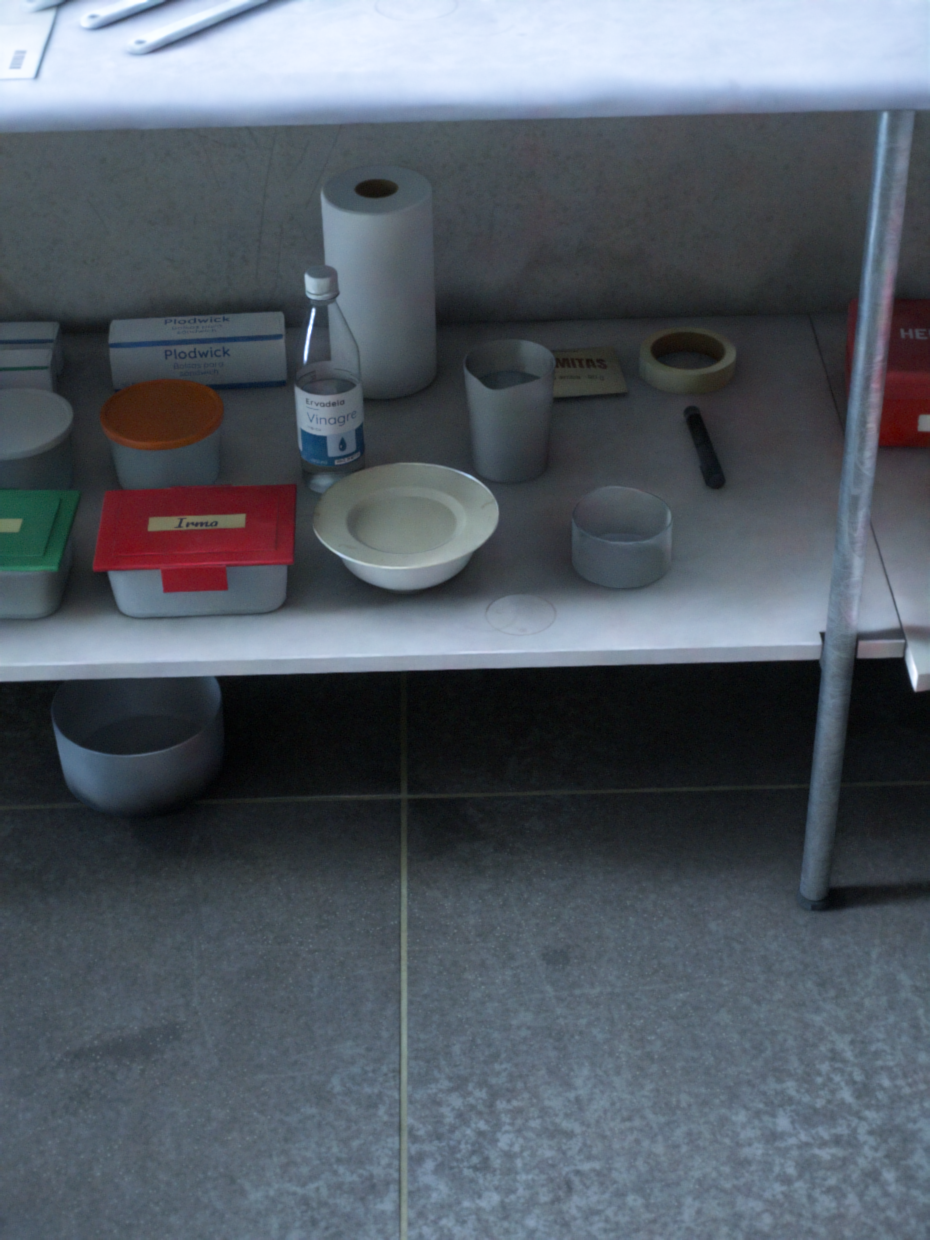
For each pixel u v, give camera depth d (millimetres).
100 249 2477
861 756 2420
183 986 2165
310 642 2064
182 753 2325
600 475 2279
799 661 2555
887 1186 1957
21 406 2267
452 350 2488
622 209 2460
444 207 2454
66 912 2250
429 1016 2128
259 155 2413
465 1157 1991
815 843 2180
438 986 2159
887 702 2493
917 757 2416
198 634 2077
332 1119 2029
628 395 2403
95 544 2198
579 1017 2123
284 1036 2111
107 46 1725
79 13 1780
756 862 2289
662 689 2519
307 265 2493
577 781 2396
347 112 1678
